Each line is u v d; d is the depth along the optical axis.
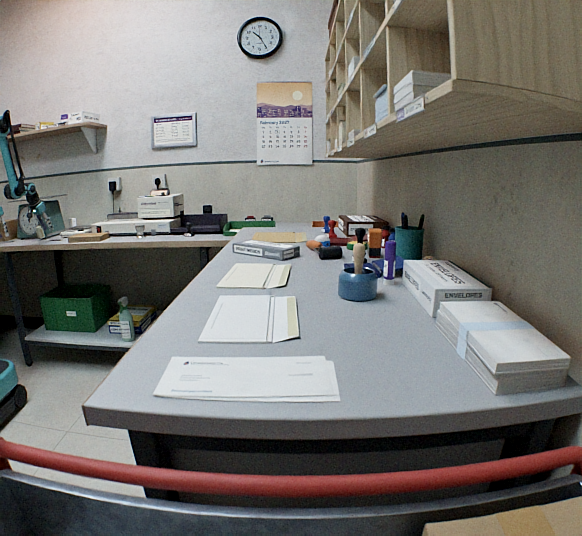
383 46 0.598
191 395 0.423
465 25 0.276
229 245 1.335
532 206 0.537
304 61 2.161
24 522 0.345
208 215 2.151
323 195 2.377
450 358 0.508
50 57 2.128
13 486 0.331
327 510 0.331
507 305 0.623
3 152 1.457
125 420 0.395
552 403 0.385
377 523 0.325
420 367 0.488
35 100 2.207
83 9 2.042
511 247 0.609
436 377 0.460
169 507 0.328
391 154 1.349
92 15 2.058
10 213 2.419
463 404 0.398
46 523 0.345
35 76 2.160
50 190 2.377
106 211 2.416
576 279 0.431
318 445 0.425
